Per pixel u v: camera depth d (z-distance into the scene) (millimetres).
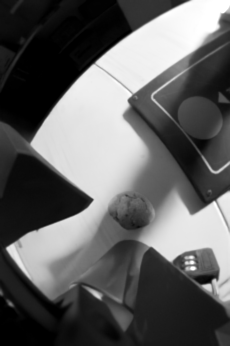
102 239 179
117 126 165
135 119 153
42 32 782
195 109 106
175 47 116
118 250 129
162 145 139
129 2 335
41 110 1523
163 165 139
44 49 804
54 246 242
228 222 100
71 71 1239
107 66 172
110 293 66
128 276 87
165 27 116
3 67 727
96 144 181
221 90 88
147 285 54
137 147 153
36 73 1007
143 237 149
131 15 444
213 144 100
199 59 94
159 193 141
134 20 485
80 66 1292
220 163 97
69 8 634
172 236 132
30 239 305
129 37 149
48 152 238
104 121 175
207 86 96
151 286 51
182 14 95
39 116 1738
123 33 992
